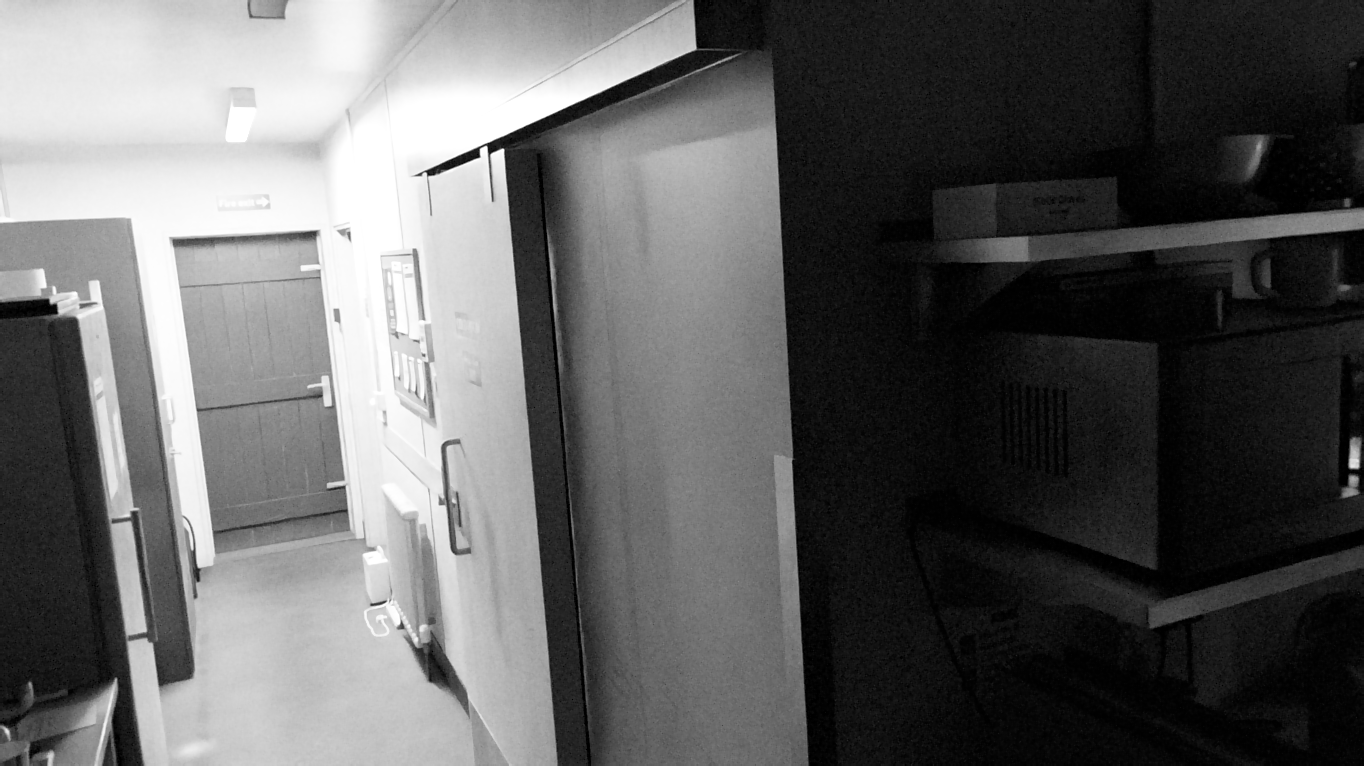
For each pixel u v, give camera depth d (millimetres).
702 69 1530
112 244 4304
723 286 1593
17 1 2726
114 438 2787
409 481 4703
